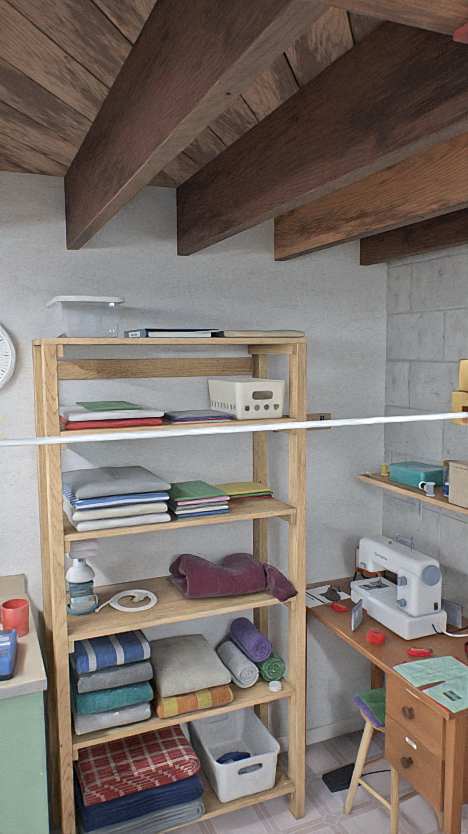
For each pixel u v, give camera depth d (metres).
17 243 2.115
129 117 1.277
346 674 2.829
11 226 2.103
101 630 1.967
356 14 1.122
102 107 1.514
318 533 2.697
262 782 2.276
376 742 2.788
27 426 2.185
